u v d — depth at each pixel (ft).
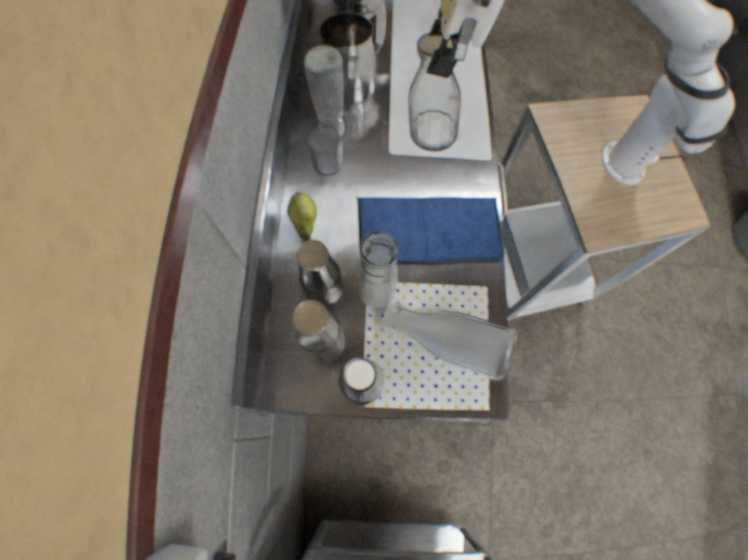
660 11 1.758
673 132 2.575
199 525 1.878
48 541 0.882
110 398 1.239
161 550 1.438
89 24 0.980
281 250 3.000
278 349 2.805
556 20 7.397
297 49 3.305
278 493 3.677
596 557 4.792
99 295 1.182
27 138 0.831
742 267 5.925
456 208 3.068
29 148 0.842
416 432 5.325
